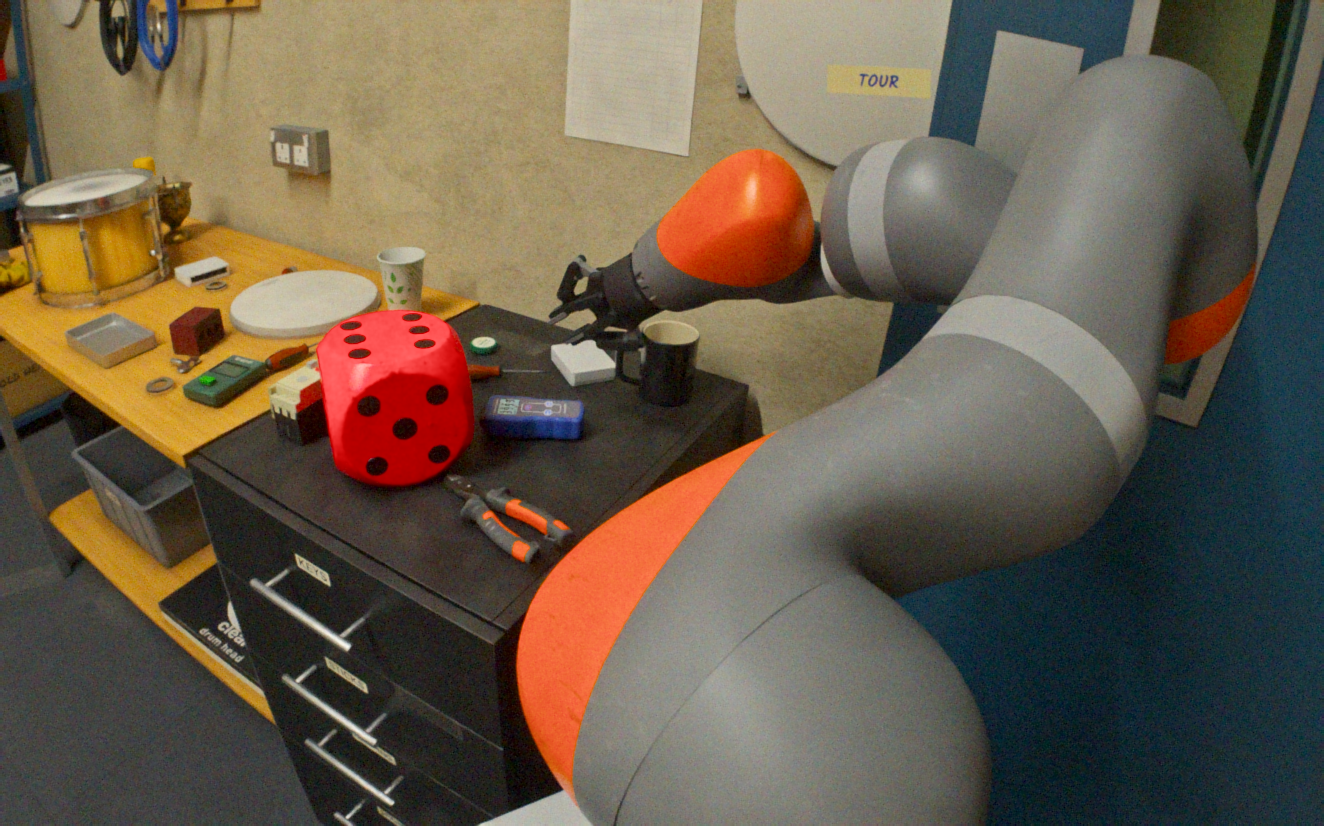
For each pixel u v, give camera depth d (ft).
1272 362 2.072
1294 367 2.037
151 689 5.004
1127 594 2.647
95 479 5.320
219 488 2.744
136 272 4.169
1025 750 3.178
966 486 1.076
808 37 2.873
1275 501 2.220
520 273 4.204
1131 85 1.212
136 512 5.017
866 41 2.771
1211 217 1.222
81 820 3.958
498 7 3.560
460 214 4.241
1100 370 1.084
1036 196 1.266
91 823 3.960
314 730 3.382
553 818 2.107
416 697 2.617
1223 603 2.451
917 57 2.704
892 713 0.853
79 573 5.902
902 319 2.690
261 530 2.690
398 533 2.558
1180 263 1.187
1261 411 2.147
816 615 0.942
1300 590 2.268
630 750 0.902
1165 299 1.140
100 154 6.158
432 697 2.544
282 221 5.085
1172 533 2.467
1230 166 1.209
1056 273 1.167
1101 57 2.000
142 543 5.339
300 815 4.357
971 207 1.692
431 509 2.689
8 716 4.488
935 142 1.775
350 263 4.888
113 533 5.523
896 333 2.723
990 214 1.686
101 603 5.650
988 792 0.916
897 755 0.825
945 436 1.083
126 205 3.947
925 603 3.133
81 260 3.873
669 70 3.287
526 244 4.100
